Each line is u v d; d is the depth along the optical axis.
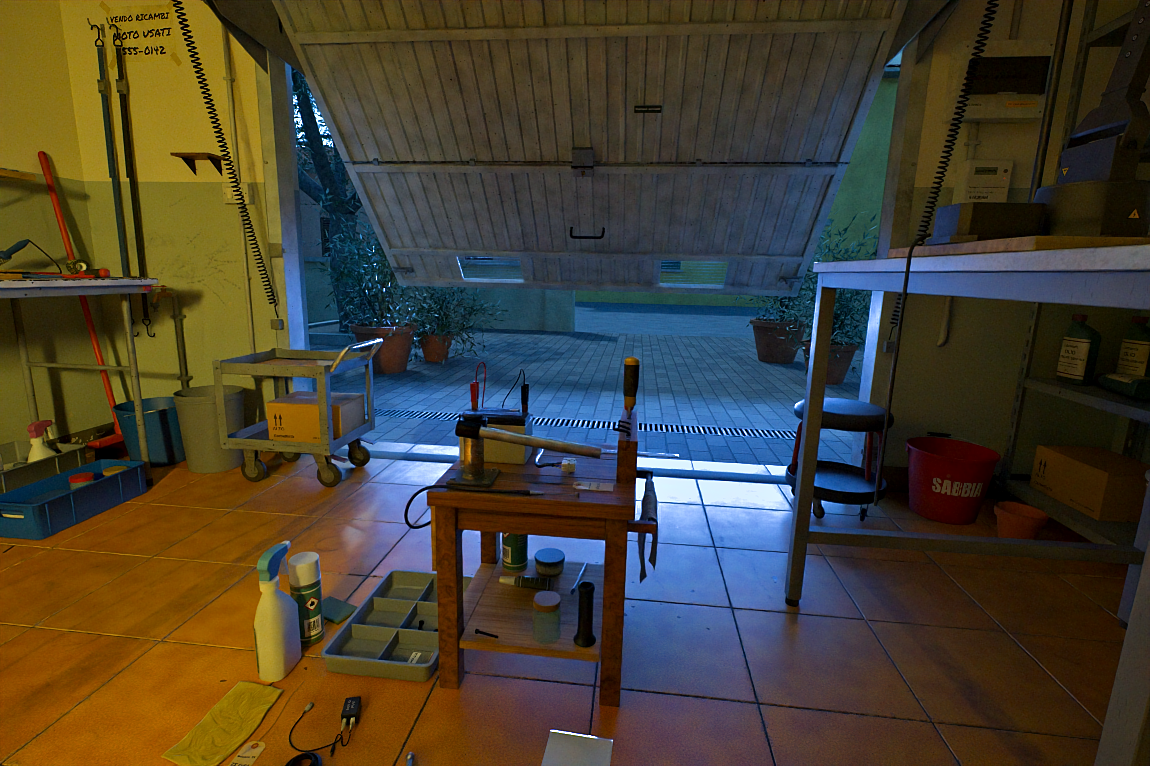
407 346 4.648
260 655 1.161
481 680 1.193
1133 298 0.513
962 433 2.232
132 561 1.632
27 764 0.969
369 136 2.747
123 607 1.415
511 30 2.253
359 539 1.797
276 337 2.497
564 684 1.188
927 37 1.931
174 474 2.309
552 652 1.123
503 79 2.454
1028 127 2.005
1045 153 1.227
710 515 2.040
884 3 2.076
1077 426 2.177
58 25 2.326
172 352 2.571
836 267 1.213
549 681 1.199
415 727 1.067
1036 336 2.133
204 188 2.405
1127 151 0.738
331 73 2.502
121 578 1.544
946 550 1.420
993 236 0.764
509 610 1.249
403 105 2.602
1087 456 1.922
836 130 2.496
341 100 2.601
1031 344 2.042
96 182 2.457
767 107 2.441
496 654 1.275
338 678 1.189
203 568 1.604
